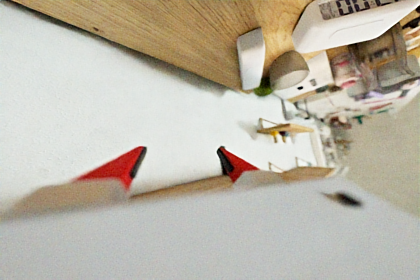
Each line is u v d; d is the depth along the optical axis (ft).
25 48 0.530
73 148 0.558
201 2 0.536
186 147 0.905
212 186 0.720
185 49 0.772
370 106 2.984
